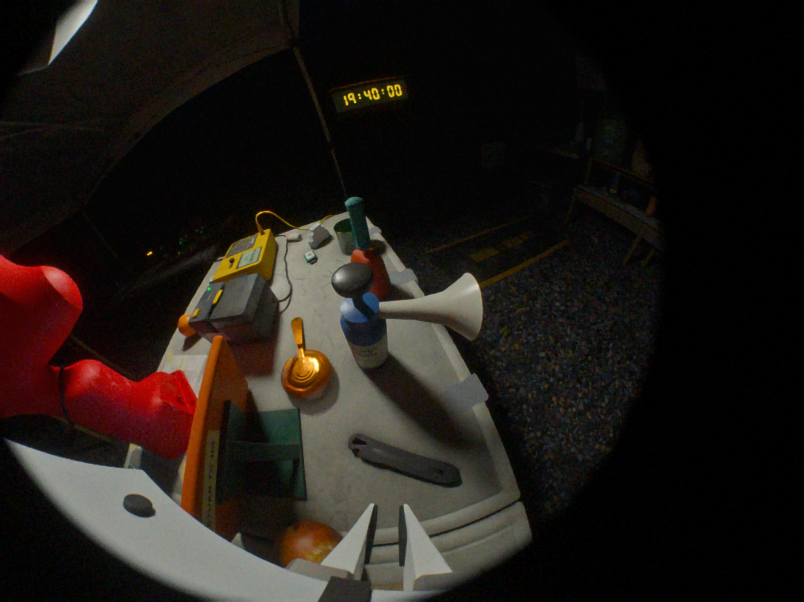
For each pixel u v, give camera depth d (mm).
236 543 75
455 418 157
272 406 259
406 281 376
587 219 736
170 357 417
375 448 163
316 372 290
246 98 2177
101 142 889
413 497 101
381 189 1393
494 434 115
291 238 701
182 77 821
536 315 635
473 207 1661
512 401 443
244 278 417
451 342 241
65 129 494
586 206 665
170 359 411
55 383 82
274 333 390
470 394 169
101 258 1680
